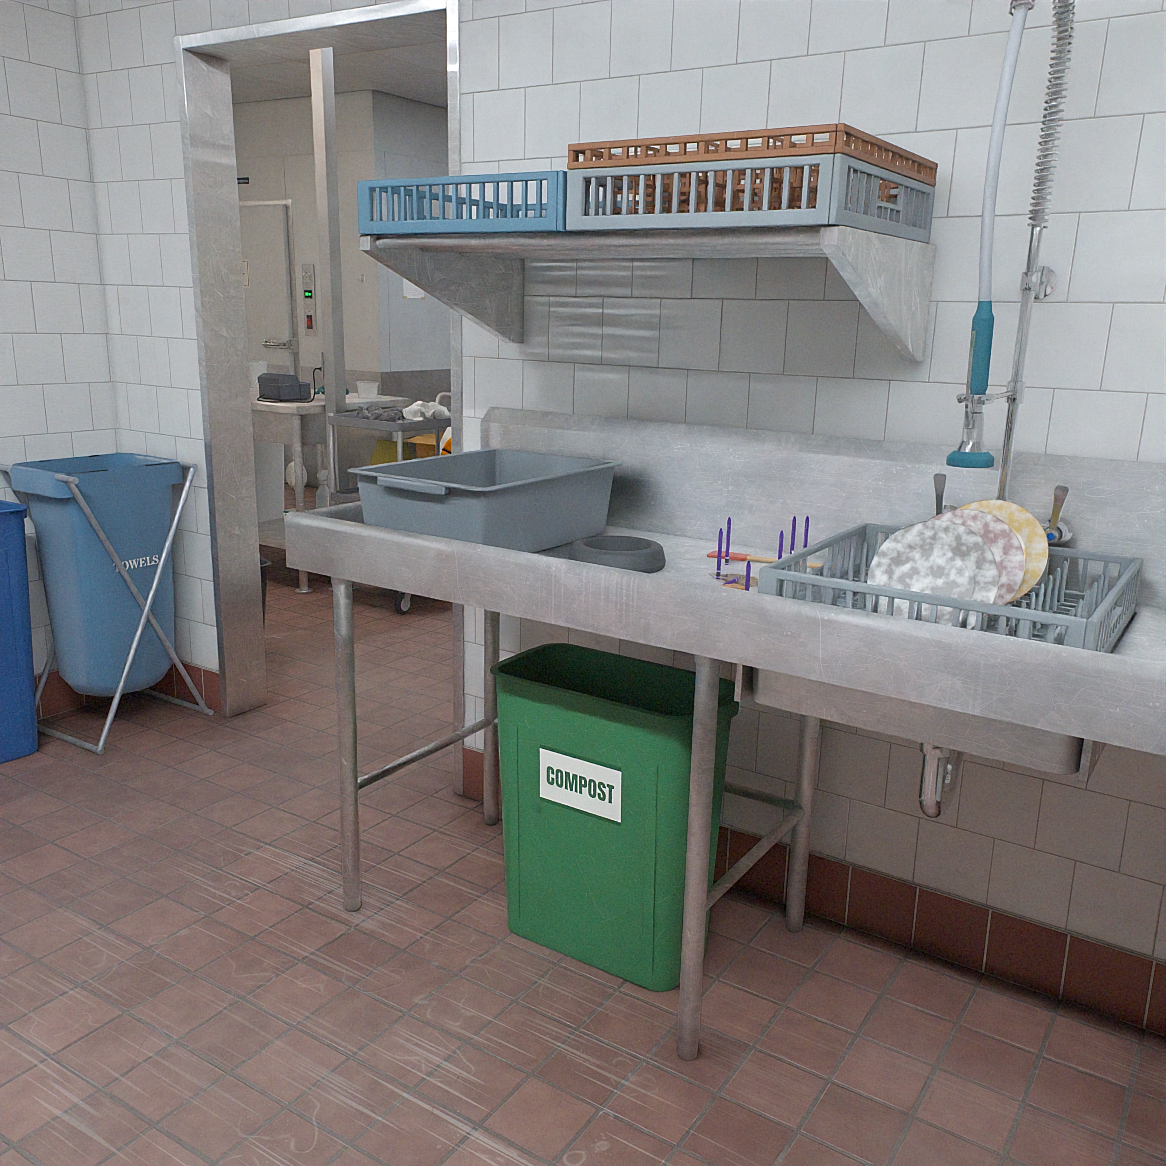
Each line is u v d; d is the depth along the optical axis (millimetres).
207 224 3249
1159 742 1391
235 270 3356
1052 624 1516
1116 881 2138
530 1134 1834
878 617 1572
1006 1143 1851
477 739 3013
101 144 3386
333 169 4778
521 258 2480
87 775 3157
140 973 2245
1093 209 1931
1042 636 1730
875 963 2338
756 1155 1804
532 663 2394
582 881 2252
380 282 7422
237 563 3538
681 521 2454
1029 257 1913
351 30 2815
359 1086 1936
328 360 4967
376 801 3029
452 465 2489
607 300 2506
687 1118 1879
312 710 3692
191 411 3410
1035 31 1928
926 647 1532
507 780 2304
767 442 2316
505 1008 2155
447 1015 2130
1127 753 2078
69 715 3603
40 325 3368
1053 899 2212
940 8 2004
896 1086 1973
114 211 3417
